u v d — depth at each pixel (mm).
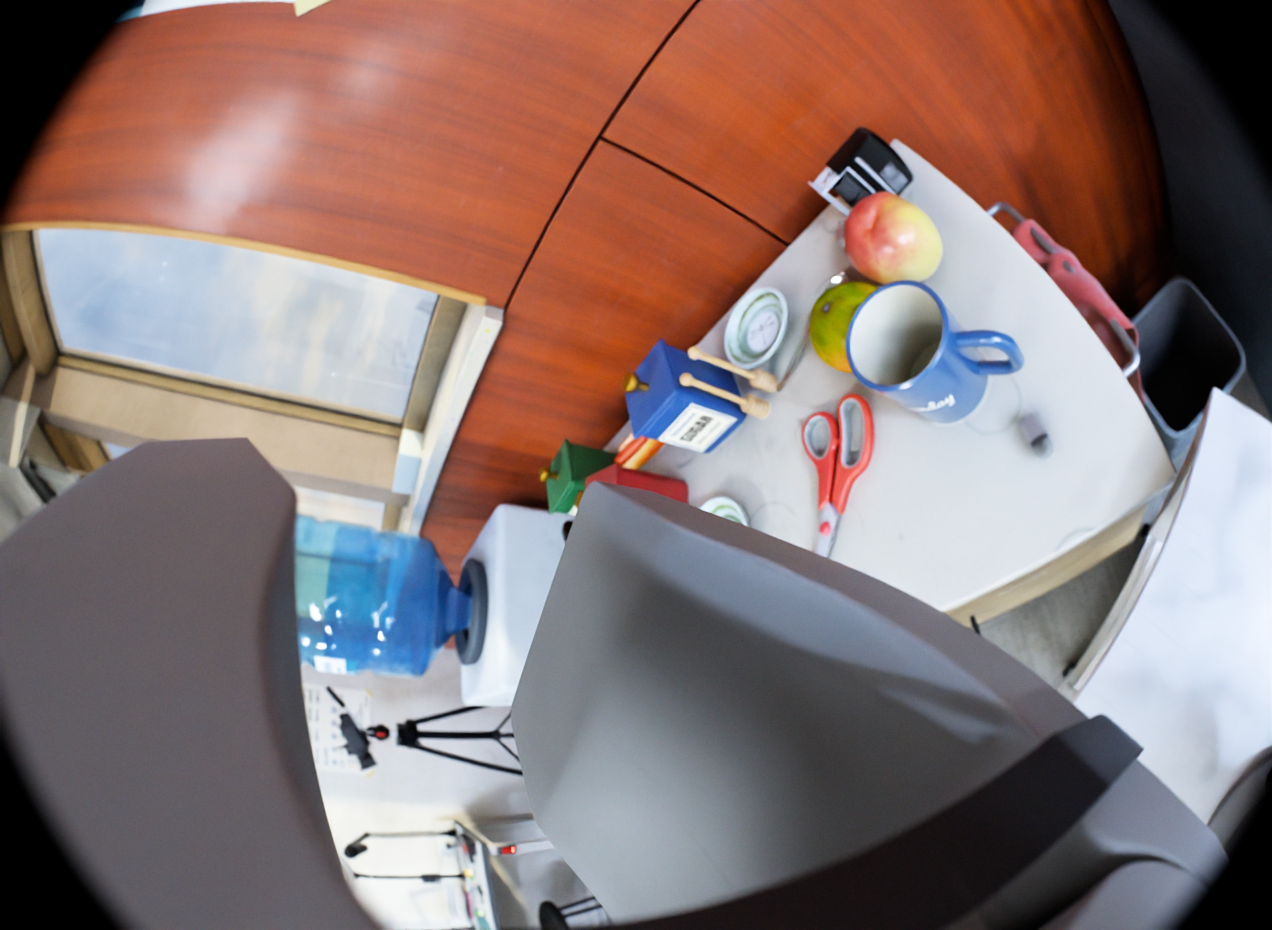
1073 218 440
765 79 332
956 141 374
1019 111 316
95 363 578
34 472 413
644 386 484
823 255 438
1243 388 339
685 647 54
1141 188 346
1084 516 206
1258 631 65
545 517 832
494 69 297
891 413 351
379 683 1913
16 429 323
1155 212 375
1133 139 276
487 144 362
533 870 1772
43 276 299
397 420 1105
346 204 374
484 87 310
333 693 1315
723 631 51
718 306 591
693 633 54
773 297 474
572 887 1804
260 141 272
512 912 1575
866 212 305
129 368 658
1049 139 337
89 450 743
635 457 637
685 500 560
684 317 602
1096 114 273
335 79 254
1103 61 192
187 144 225
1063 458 224
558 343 611
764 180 435
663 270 532
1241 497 93
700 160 411
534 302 545
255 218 343
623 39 291
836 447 387
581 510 78
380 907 1266
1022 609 789
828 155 407
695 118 369
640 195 441
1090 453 207
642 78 328
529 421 745
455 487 885
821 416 402
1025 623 775
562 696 73
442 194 398
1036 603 763
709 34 290
